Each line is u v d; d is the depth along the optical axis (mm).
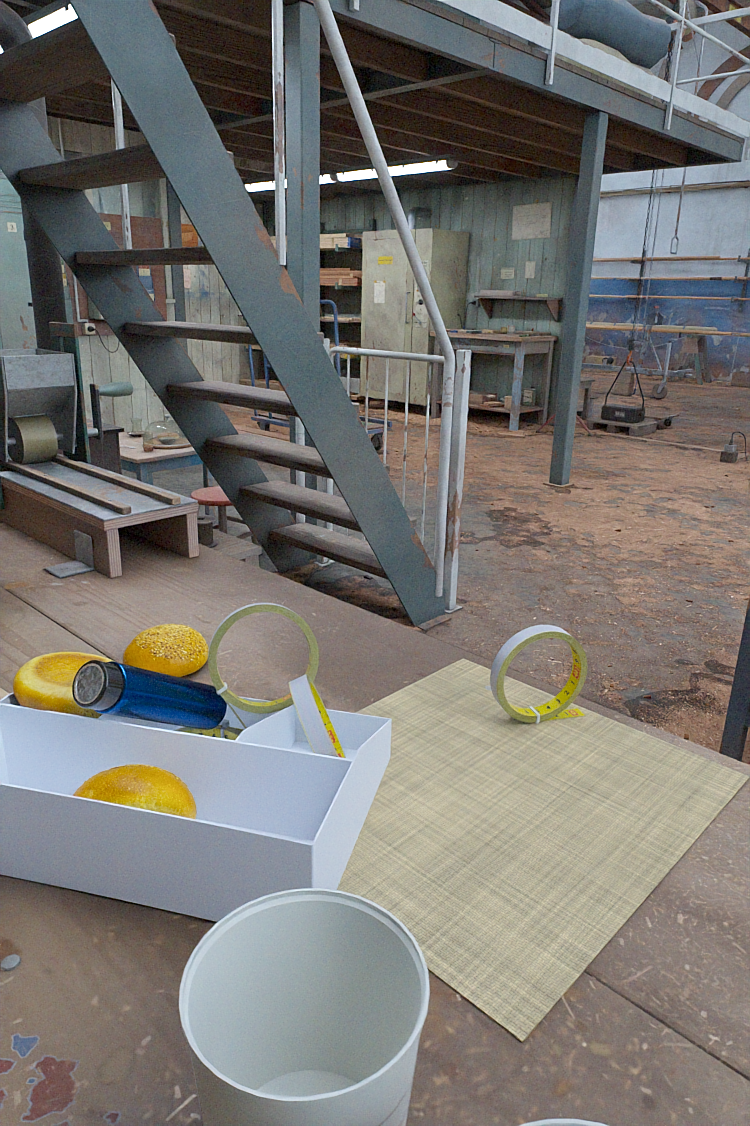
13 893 443
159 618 817
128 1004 376
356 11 3007
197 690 550
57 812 428
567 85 4087
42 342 2591
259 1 3133
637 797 540
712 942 421
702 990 392
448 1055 354
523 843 491
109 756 504
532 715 628
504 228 7309
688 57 11332
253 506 3186
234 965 312
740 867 477
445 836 496
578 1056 355
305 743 588
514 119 5141
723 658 2692
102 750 504
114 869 431
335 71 4018
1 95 2142
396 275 7593
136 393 5746
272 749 470
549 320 7192
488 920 430
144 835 417
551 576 3444
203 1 2966
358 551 3040
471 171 6945
